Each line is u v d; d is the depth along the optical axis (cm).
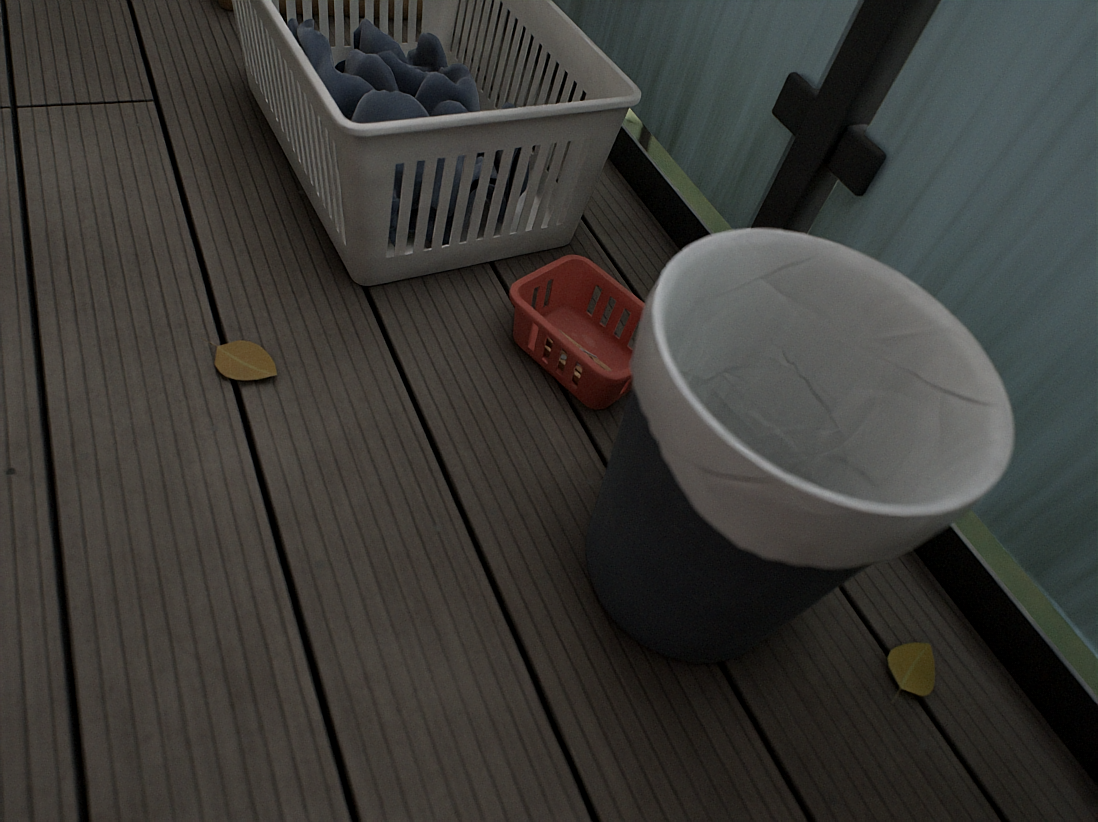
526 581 61.3
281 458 63.8
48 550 55.0
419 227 75.0
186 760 48.5
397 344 74.5
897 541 40.5
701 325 55.0
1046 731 62.5
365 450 66.0
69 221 75.8
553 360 74.1
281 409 66.9
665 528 48.0
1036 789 59.2
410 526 62.3
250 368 68.7
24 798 45.5
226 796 47.7
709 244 49.6
